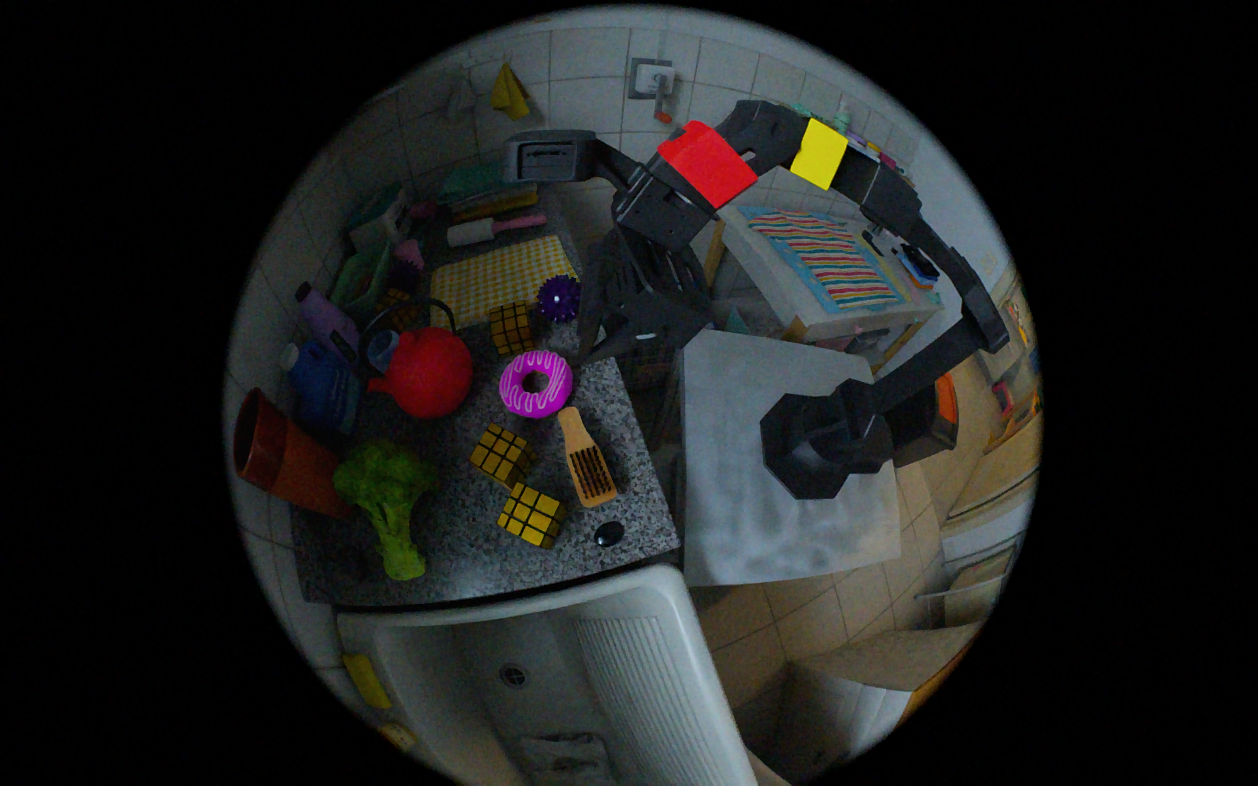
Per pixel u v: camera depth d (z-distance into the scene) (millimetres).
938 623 980
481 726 396
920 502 1329
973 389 1786
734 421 581
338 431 377
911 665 490
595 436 452
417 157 538
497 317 458
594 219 983
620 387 486
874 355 1482
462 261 580
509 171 127
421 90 337
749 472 542
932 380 303
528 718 471
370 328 287
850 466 548
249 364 211
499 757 350
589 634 507
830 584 1154
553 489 417
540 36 319
